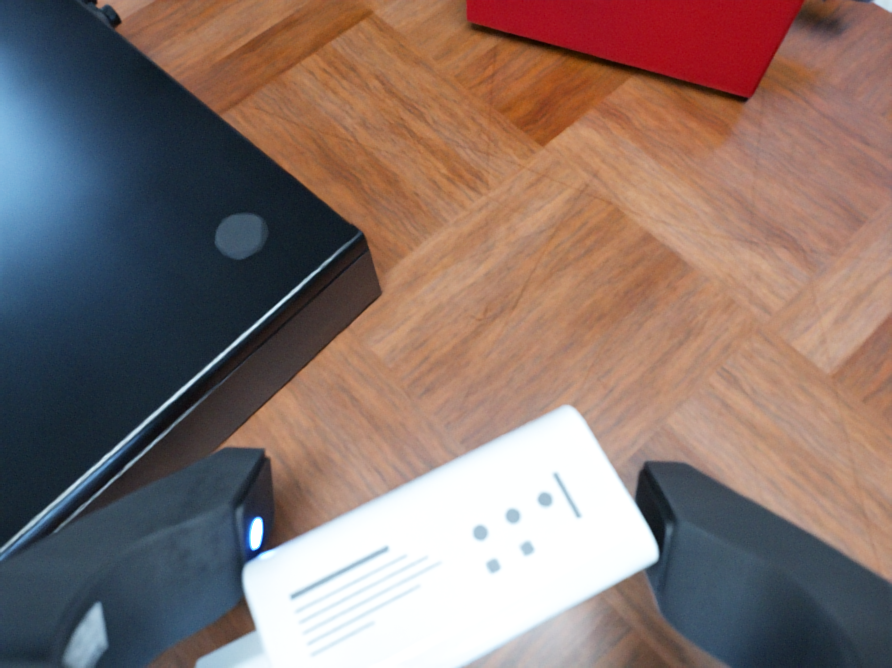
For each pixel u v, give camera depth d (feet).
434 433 0.595
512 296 0.646
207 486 0.377
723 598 0.343
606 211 0.680
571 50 0.772
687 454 0.576
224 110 0.761
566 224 0.676
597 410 0.596
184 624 0.359
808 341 0.612
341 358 0.629
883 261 0.641
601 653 0.517
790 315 0.624
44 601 0.282
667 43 0.693
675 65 0.712
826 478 0.562
